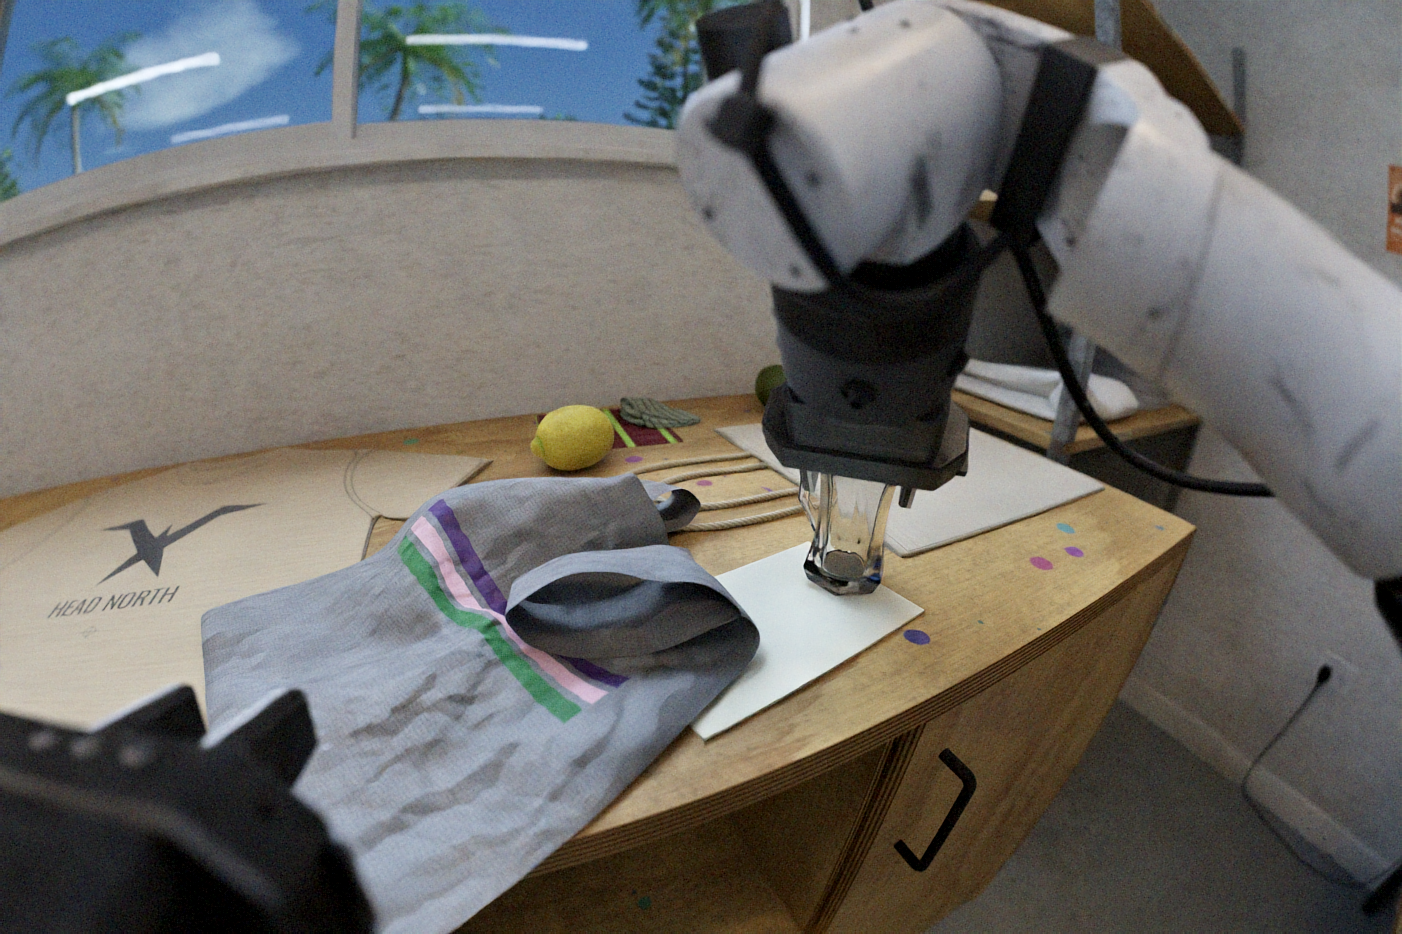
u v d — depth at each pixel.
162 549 0.377
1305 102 0.590
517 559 0.363
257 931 0.052
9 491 0.450
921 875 0.499
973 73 0.126
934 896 0.607
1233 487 0.161
